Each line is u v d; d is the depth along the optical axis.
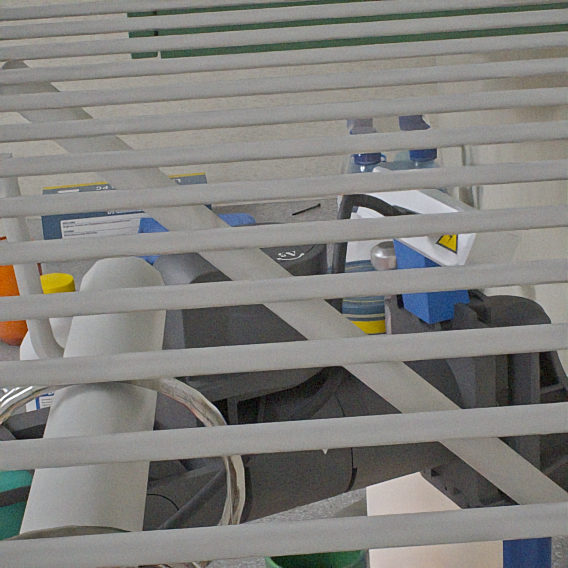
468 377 0.701
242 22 0.349
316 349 0.180
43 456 0.162
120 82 2.333
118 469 0.300
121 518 0.286
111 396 0.325
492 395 0.703
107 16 2.298
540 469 0.723
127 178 0.367
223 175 2.389
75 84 2.332
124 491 0.295
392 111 0.274
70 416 0.318
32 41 2.307
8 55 0.329
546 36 0.311
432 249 0.683
